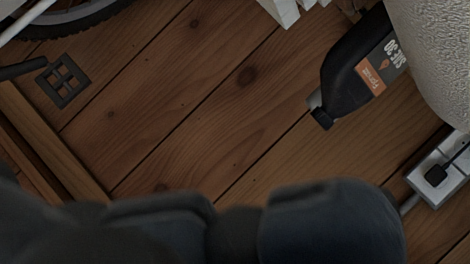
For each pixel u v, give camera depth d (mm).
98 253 76
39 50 2020
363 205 101
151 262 77
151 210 111
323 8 1864
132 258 76
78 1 2019
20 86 2014
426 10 679
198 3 1940
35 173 1860
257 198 1819
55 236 79
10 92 1995
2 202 86
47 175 1887
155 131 1906
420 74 868
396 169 1759
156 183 1883
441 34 709
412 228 1728
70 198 1892
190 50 1923
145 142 1907
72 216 116
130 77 1947
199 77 1905
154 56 1942
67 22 1835
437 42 732
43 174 1866
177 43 1934
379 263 99
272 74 1864
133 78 1944
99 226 80
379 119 1787
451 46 723
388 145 1772
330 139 1805
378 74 1259
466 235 1701
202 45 1918
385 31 1221
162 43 1943
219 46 1907
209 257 104
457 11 655
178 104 1905
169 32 1944
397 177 1755
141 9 1974
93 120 1949
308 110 1832
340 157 1792
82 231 79
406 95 1782
